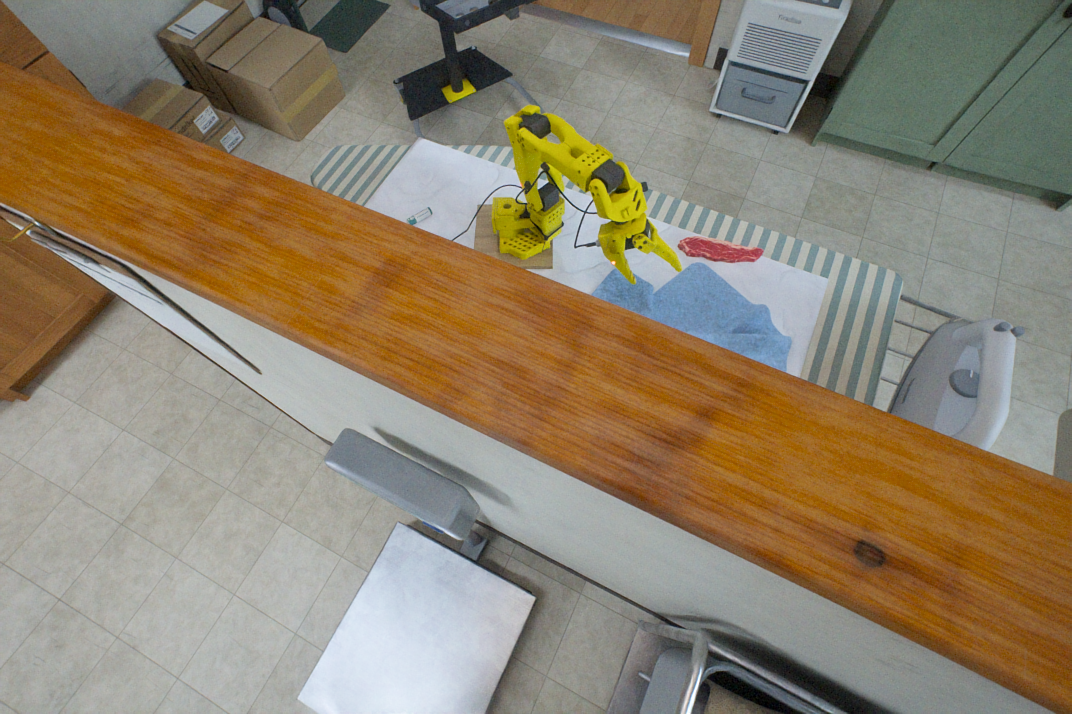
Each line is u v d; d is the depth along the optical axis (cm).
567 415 40.0
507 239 89.6
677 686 87.4
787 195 206.6
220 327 68.2
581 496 52.0
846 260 88.6
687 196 208.3
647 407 40.0
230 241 48.6
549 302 44.3
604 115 229.7
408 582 144.2
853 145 213.5
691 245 89.6
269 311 45.1
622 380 41.0
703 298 85.9
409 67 249.0
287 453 169.7
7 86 58.8
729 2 214.6
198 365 184.9
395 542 148.8
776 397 39.9
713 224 92.9
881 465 37.4
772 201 205.6
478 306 44.4
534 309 44.0
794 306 84.8
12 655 148.5
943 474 37.0
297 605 150.2
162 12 217.5
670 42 248.1
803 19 178.5
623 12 260.2
